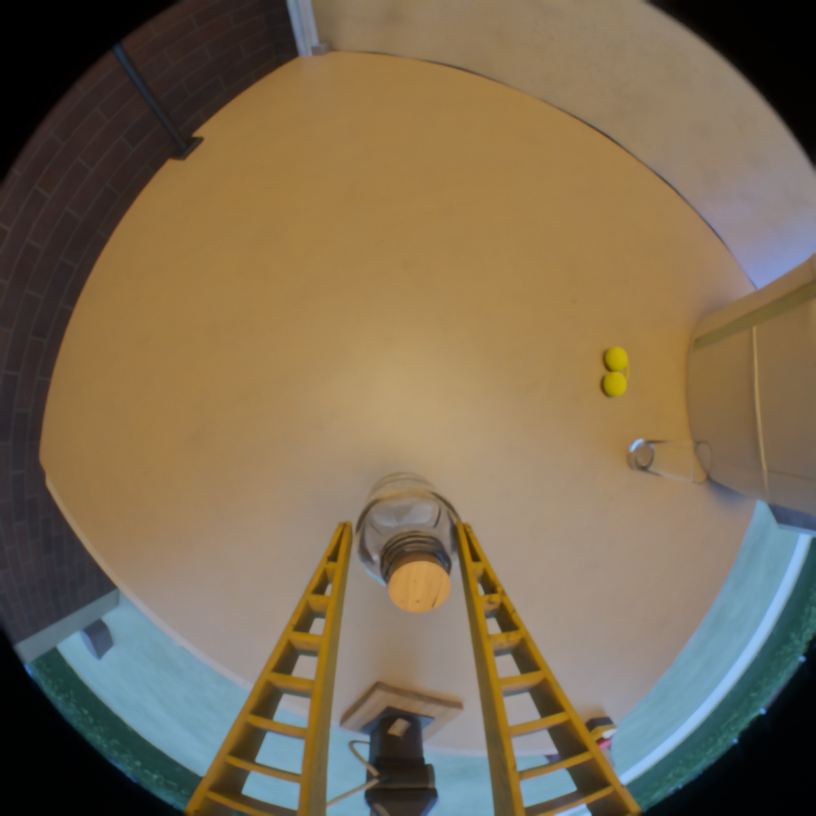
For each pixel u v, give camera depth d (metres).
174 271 0.330
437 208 0.346
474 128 0.358
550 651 0.322
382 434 0.330
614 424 0.340
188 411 0.323
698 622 0.331
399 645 0.317
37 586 0.315
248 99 0.352
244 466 0.322
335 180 0.344
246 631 0.309
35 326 0.314
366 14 0.241
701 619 0.332
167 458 0.318
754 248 0.301
